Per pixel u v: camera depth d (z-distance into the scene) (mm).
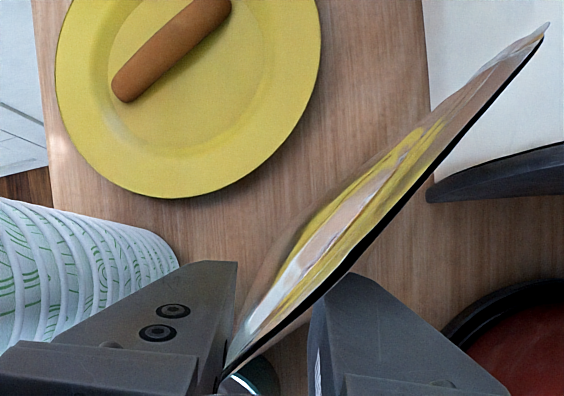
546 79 173
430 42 250
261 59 294
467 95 109
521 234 275
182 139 324
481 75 108
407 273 304
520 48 94
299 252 152
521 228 274
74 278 201
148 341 99
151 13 307
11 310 160
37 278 174
